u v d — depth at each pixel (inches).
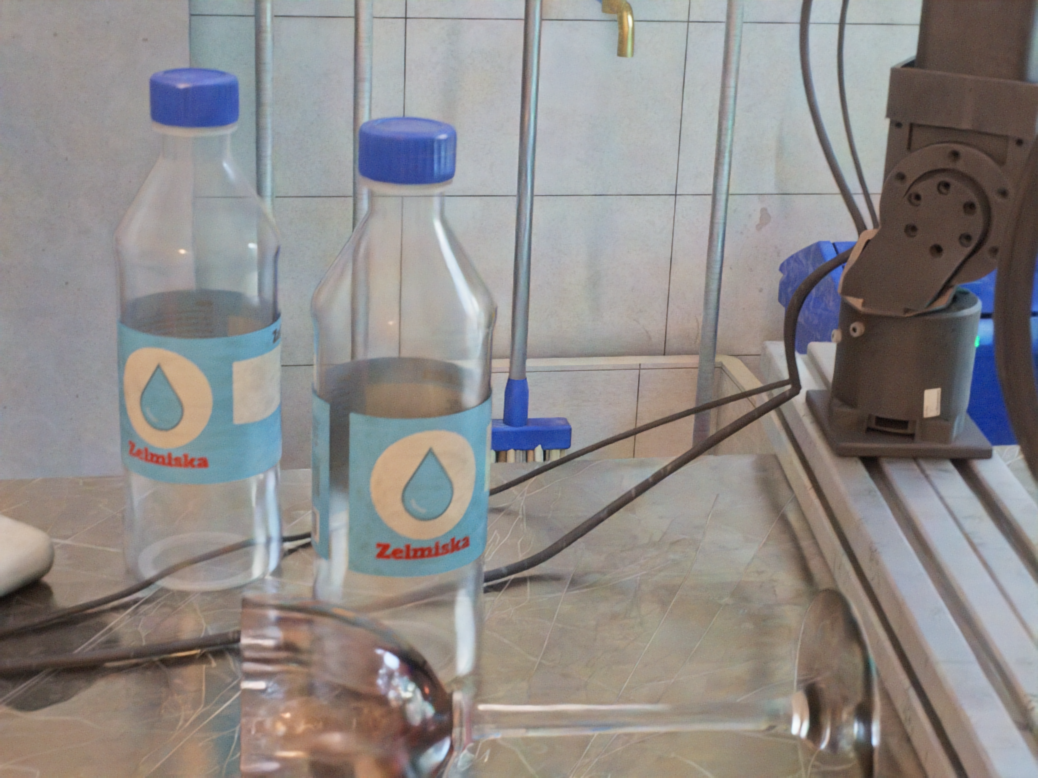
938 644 24.97
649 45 101.15
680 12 100.83
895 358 31.04
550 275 104.73
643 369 105.68
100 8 77.49
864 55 103.70
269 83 87.27
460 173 101.65
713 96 102.86
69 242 80.68
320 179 100.28
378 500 25.02
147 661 26.82
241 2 96.21
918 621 25.59
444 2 98.21
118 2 77.55
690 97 102.63
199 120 26.83
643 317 106.71
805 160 105.23
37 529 29.02
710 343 96.26
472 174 101.80
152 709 25.55
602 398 105.82
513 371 94.83
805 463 33.49
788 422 34.34
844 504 29.76
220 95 26.87
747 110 103.52
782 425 35.28
